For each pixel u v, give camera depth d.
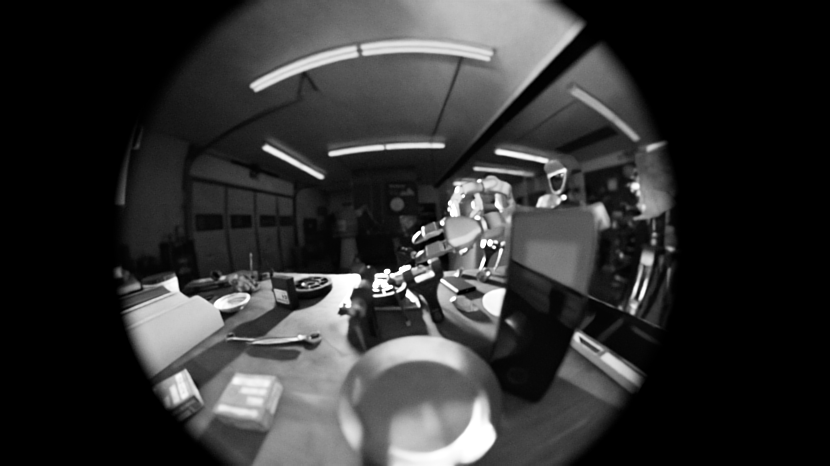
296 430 0.070
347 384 0.112
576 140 1.667
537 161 3.079
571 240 0.072
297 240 4.396
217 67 0.437
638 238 0.338
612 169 1.570
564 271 0.076
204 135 1.117
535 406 0.075
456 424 0.079
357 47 0.760
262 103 1.151
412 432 0.077
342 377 0.146
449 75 1.159
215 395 0.065
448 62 0.985
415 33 0.693
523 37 0.494
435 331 0.236
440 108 1.767
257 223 2.811
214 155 1.508
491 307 0.277
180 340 0.088
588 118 1.035
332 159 3.339
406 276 0.238
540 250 0.091
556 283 0.081
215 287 0.330
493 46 0.690
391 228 4.418
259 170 2.675
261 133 1.706
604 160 1.723
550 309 0.083
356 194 4.342
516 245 0.105
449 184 5.025
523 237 0.101
